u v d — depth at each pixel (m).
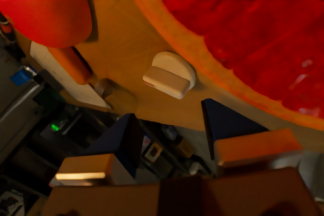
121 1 0.111
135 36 0.134
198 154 3.109
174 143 2.841
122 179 0.069
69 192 0.051
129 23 0.125
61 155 1.851
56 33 0.130
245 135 0.056
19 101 1.144
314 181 1.272
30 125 1.607
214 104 0.079
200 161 3.192
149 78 0.132
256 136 0.053
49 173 1.537
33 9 0.105
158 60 0.132
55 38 0.135
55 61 0.325
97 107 0.462
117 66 0.195
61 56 0.209
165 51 0.125
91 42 0.184
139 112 0.284
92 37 0.174
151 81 0.132
